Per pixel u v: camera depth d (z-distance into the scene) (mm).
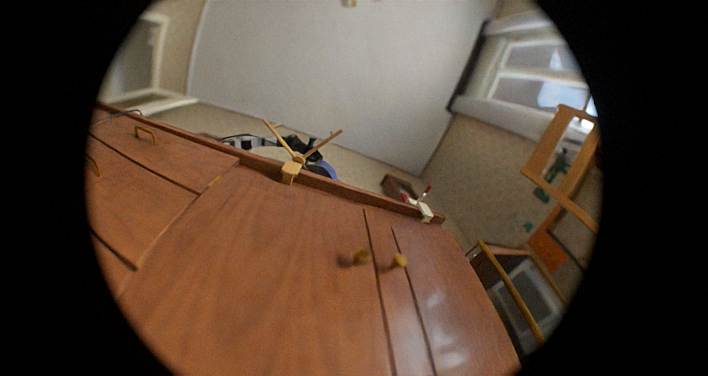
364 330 153
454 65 1803
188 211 184
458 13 1368
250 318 120
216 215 205
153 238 121
